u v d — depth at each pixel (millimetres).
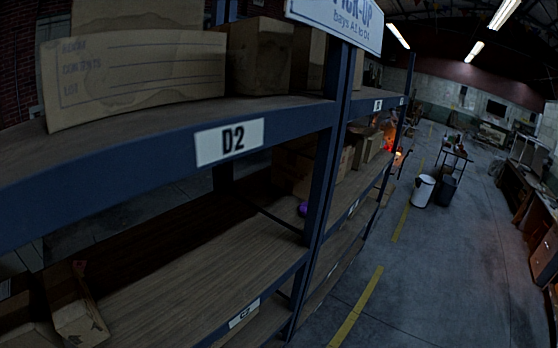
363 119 7939
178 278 519
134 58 253
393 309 1402
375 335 1210
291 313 875
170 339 356
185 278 524
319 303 1364
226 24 422
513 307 1065
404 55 10422
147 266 533
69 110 202
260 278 559
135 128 206
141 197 2525
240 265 594
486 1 4797
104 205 166
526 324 818
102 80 228
